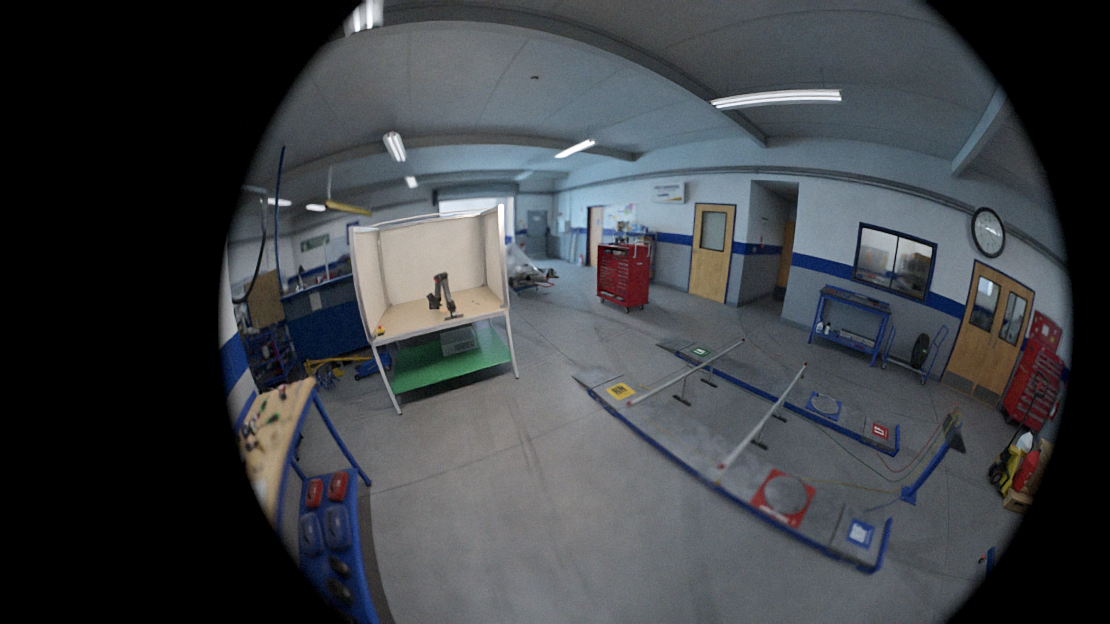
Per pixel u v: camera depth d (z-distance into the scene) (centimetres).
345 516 46.0
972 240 158.3
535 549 97.8
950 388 214.5
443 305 220.9
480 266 285.0
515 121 339.9
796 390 241.0
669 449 173.0
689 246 573.3
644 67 179.5
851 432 176.3
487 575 74.1
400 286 216.3
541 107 301.7
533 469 151.8
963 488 72.7
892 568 55.9
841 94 131.7
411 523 82.6
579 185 821.4
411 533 76.5
